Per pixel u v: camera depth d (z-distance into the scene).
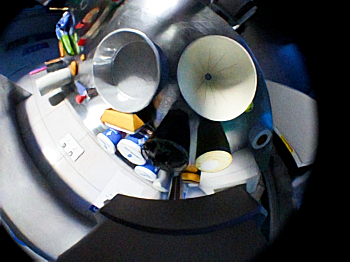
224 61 0.061
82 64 0.246
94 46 0.174
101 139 0.294
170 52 0.128
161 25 0.090
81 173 0.307
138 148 0.208
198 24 0.060
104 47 0.124
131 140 0.225
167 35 0.103
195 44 0.054
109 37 0.095
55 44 0.426
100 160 0.400
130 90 0.234
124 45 0.148
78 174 0.295
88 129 0.434
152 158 0.166
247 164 0.106
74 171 0.290
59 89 0.383
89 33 0.128
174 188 0.065
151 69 0.170
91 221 0.185
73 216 0.134
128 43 0.142
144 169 0.284
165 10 0.059
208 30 0.059
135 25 0.104
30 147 0.161
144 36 0.078
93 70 0.161
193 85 0.107
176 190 0.061
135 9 0.069
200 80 0.116
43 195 0.090
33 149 0.173
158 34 0.108
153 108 0.239
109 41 0.111
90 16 0.082
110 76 0.221
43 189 0.111
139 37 0.111
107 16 0.089
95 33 0.137
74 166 0.301
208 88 0.116
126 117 0.189
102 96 0.205
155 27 0.097
